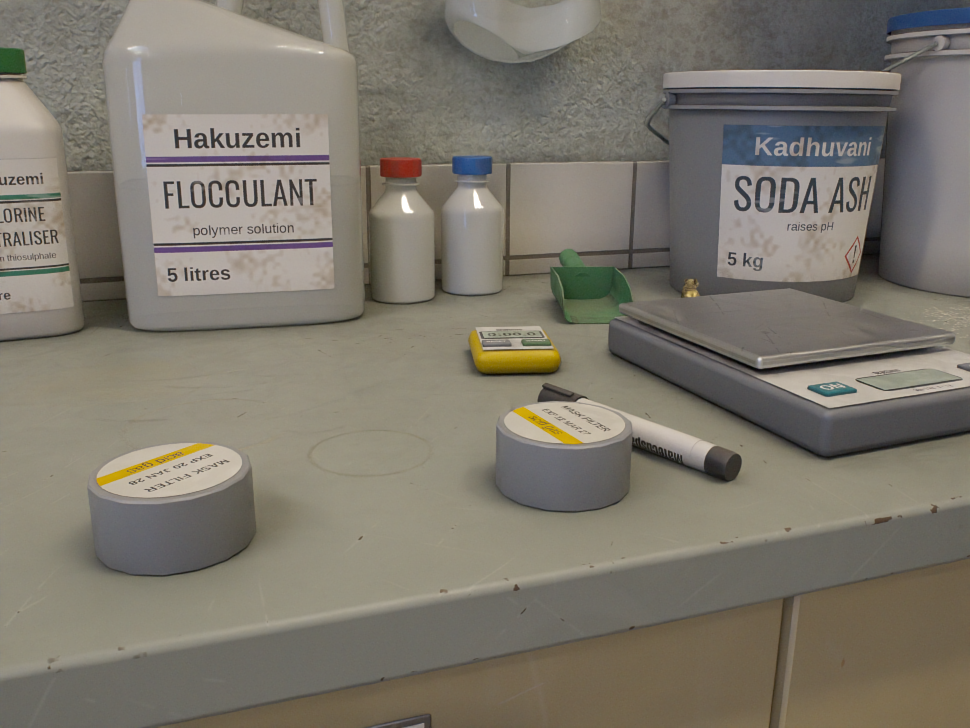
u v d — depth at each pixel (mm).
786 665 431
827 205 800
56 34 782
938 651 464
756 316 615
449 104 916
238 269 720
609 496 413
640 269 1015
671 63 986
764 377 517
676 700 410
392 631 336
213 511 354
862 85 765
